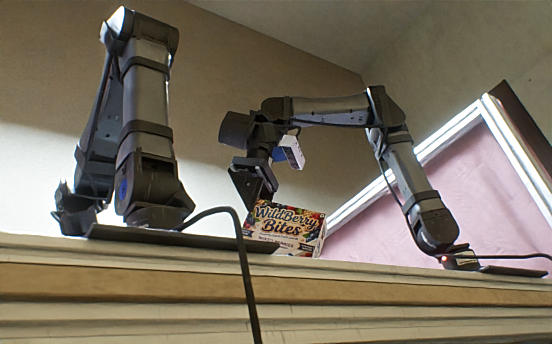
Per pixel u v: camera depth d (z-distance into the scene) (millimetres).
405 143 945
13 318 306
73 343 318
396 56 3594
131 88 595
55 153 1785
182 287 379
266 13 3191
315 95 3240
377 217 1528
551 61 2608
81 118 1954
